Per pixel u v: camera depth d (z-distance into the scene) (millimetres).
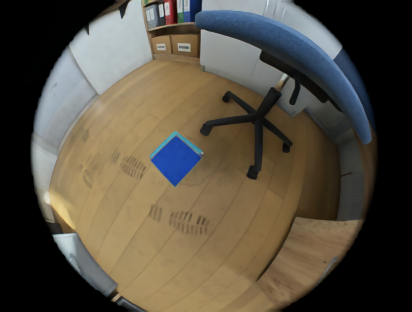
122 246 253
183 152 440
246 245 304
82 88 445
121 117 521
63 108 313
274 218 349
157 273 222
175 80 680
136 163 414
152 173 406
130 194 361
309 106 653
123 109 550
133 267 212
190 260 272
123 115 528
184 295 168
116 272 160
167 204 363
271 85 513
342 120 360
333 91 50
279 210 362
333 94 57
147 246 279
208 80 692
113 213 313
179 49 711
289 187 406
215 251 295
